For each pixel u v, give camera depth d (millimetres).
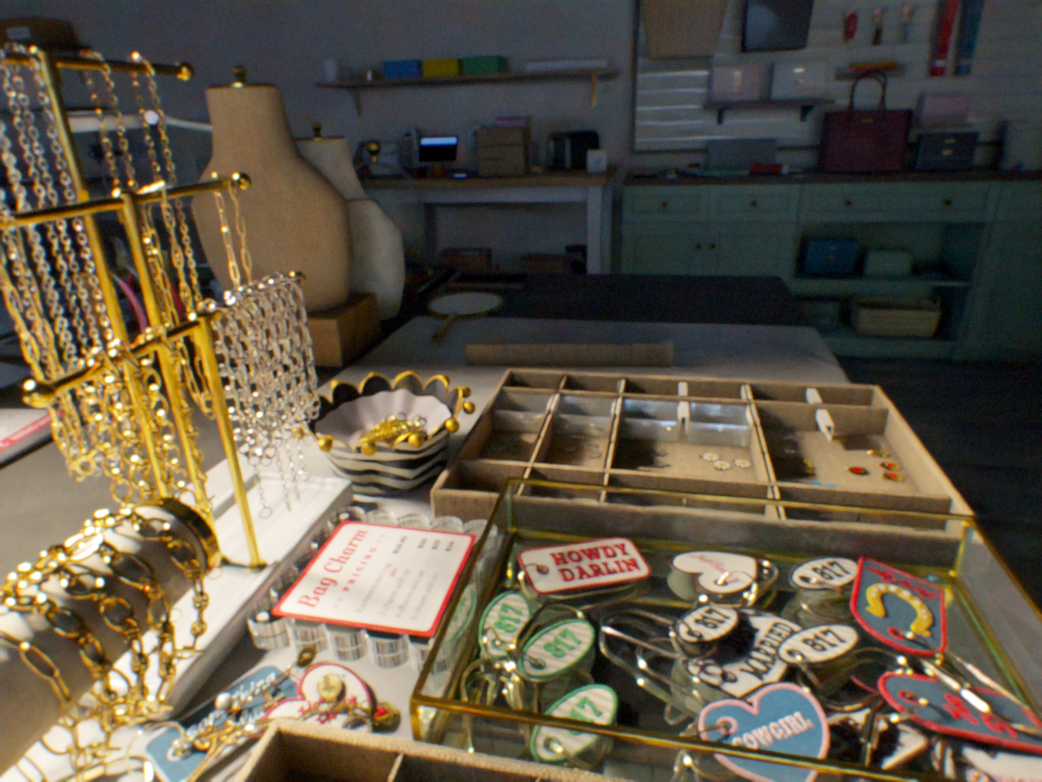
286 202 738
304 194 738
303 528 443
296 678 347
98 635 213
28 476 568
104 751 223
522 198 3079
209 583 403
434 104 3630
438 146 3400
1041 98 3023
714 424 600
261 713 326
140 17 3795
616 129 3480
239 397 401
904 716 287
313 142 858
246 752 311
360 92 3691
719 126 3353
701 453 552
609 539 430
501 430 606
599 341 842
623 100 3418
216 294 1039
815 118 3259
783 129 3296
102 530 255
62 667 200
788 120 3276
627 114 3440
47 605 202
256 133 716
